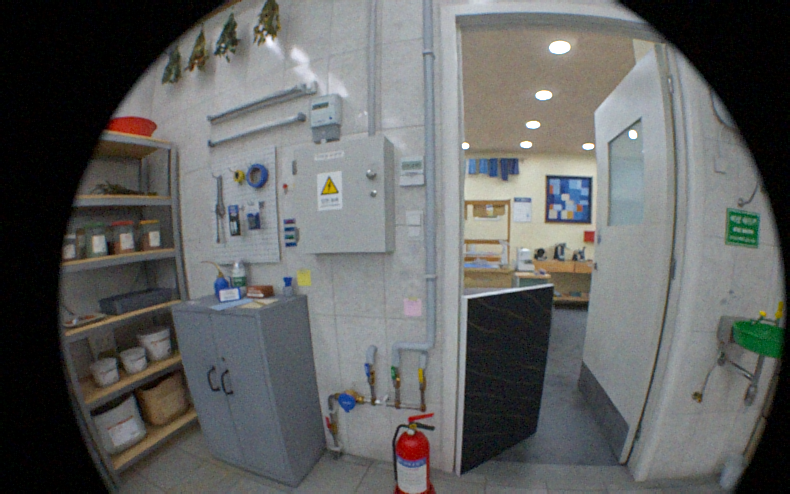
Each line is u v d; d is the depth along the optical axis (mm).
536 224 5000
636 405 1266
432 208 1114
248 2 1088
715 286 950
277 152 1252
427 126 1044
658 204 1112
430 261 1161
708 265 943
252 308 1102
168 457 1343
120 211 1329
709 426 1066
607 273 1743
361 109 1125
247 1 1088
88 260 951
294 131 1211
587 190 4647
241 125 1263
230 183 1323
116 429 1121
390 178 1121
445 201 1135
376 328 1334
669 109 940
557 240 4976
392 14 992
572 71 2065
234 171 1303
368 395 1429
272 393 1147
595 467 1356
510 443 1565
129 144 1134
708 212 899
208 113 1291
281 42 1117
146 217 1505
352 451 1543
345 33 1052
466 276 2870
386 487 1321
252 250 1374
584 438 1602
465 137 4113
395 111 1098
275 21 1094
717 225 898
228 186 1329
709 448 1084
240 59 1180
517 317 1372
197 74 1253
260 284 1433
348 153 1063
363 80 1093
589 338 2040
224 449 1345
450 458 1399
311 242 1181
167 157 1420
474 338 1244
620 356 1507
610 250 1692
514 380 1457
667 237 1075
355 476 1388
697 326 1004
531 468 1409
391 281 1268
